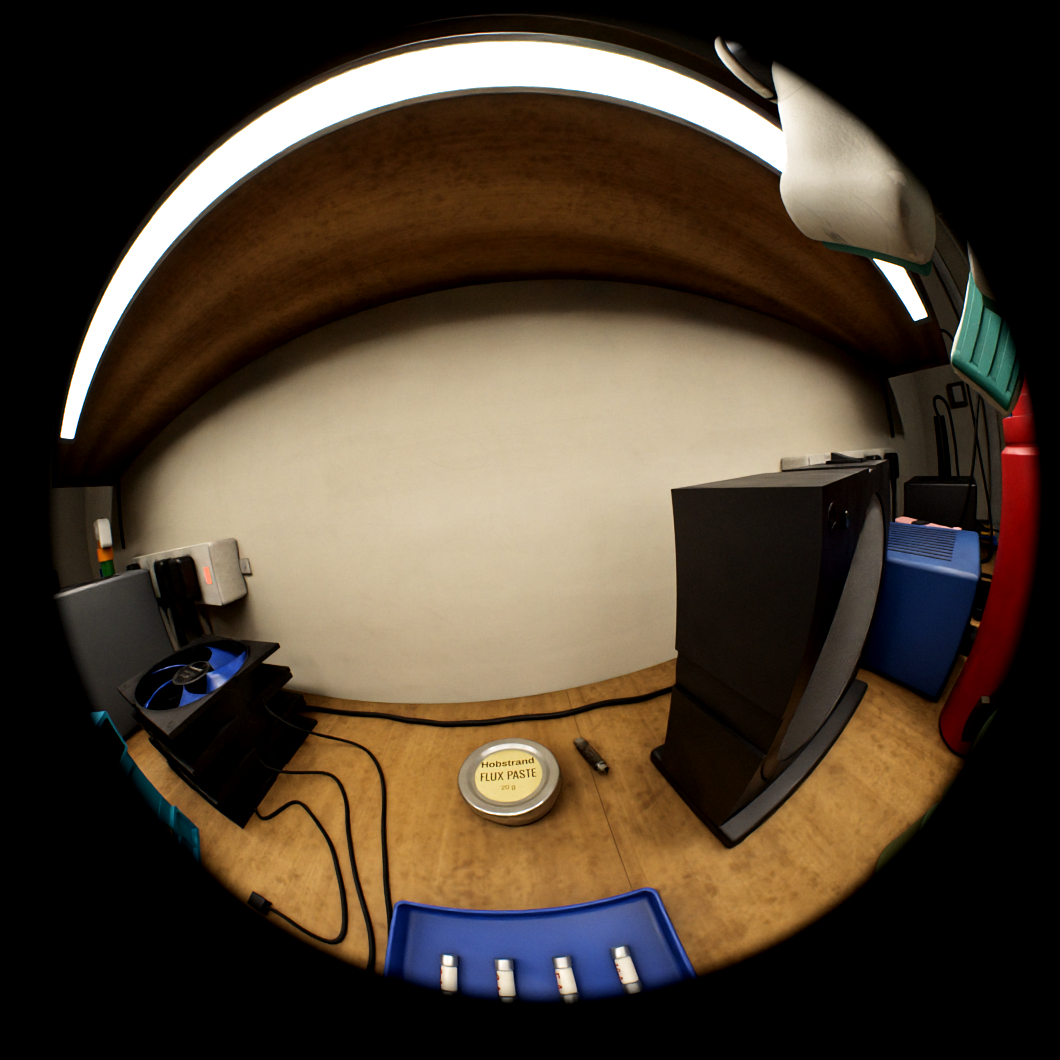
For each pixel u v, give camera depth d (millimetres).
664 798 77
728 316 192
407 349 164
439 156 52
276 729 87
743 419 196
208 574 114
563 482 181
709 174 58
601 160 64
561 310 175
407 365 165
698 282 167
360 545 168
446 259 131
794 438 206
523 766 100
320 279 104
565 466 181
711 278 158
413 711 164
